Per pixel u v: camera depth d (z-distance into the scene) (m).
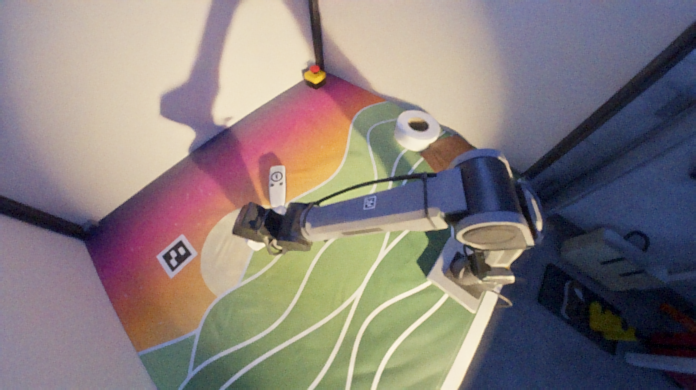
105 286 0.479
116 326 0.422
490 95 0.591
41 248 0.400
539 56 0.453
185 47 0.522
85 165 0.478
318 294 0.493
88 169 0.488
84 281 0.440
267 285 0.500
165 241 0.546
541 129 0.557
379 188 0.645
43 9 0.297
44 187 0.428
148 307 0.462
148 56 0.469
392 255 0.543
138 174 0.602
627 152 1.030
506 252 0.270
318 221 0.297
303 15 0.744
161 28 0.457
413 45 0.636
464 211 0.184
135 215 0.583
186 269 0.511
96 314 0.402
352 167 0.683
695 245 0.932
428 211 0.203
